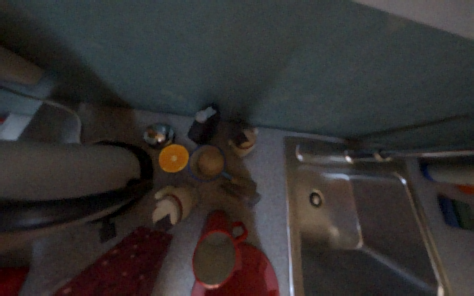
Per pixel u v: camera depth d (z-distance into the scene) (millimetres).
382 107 212
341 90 179
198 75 175
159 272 230
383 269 377
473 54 114
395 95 179
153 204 262
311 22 101
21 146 122
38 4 106
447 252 341
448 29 97
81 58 163
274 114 279
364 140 414
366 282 328
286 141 361
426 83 152
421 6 86
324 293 288
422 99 182
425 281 327
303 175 517
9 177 103
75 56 161
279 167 336
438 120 238
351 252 440
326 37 111
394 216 401
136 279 152
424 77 144
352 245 462
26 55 167
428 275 327
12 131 458
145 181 211
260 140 351
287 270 265
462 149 200
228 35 117
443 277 315
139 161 257
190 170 210
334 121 286
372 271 366
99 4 102
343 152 384
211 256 220
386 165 397
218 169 301
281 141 362
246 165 322
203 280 172
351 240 467
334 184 528
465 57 117
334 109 233
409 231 368
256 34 114
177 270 235
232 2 93
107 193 130
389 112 226
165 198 196
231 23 107
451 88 156
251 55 136
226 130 343
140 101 276
